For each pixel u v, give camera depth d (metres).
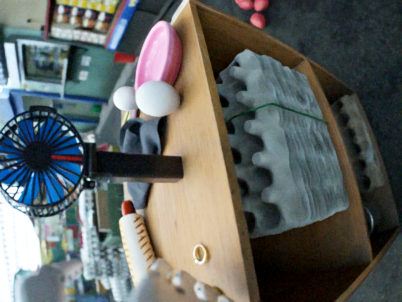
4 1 1.599
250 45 0.418
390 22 0.518
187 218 0.256
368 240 0.322
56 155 0.193
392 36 0.520
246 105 0.345
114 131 3.460
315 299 0.247
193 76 0.271
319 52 0.770
